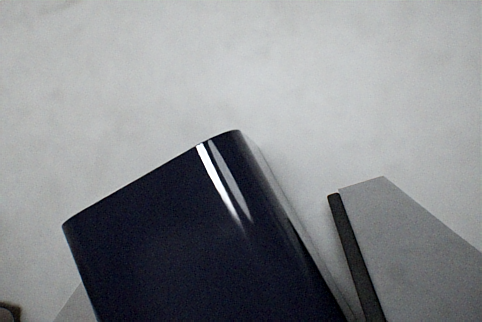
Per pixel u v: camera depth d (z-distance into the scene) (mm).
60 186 87
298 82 80
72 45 92
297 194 77
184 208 51
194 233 50
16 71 94
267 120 80
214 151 52
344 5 81
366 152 76
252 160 54
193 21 87
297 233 53
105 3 92
